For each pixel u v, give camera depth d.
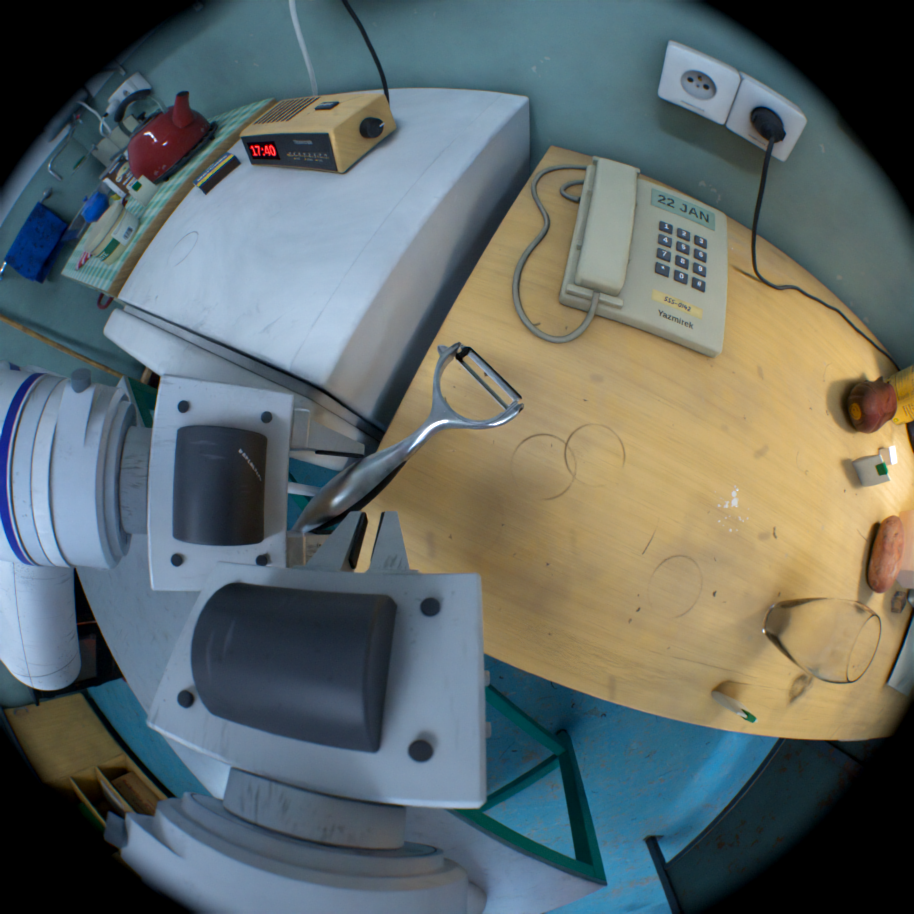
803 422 0.282
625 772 0.835
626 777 0.829
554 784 0.870
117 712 1.167
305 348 0.278
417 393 0.352
